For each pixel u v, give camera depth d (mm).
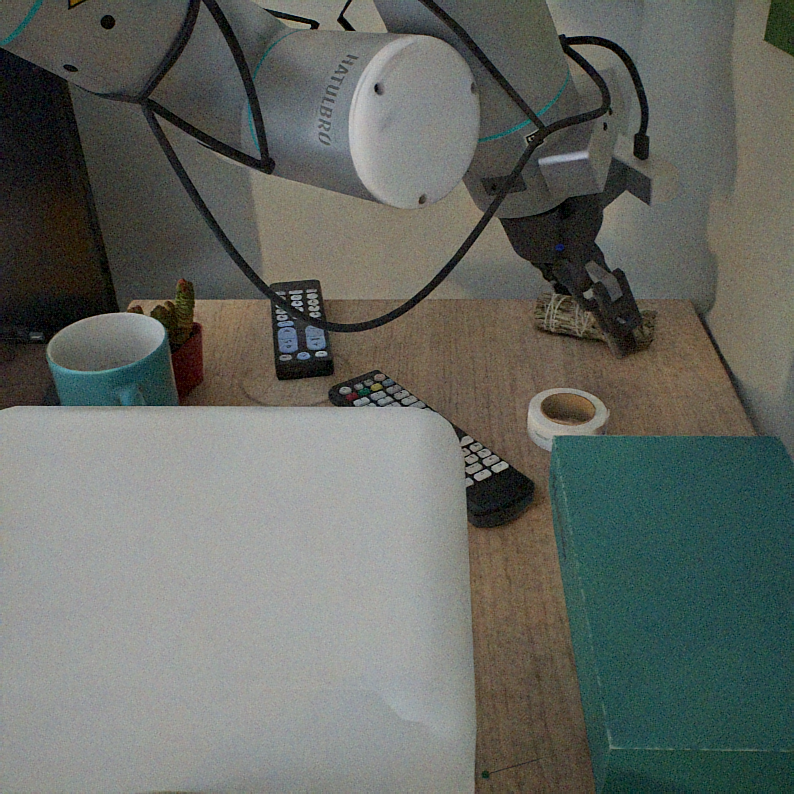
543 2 553
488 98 561
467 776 140
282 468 186
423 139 520
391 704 138
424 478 183
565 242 663
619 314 681
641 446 544
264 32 573
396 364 755
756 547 471
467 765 141
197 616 153
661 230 974
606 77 614
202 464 187
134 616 153
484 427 678
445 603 157
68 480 184
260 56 570
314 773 128
